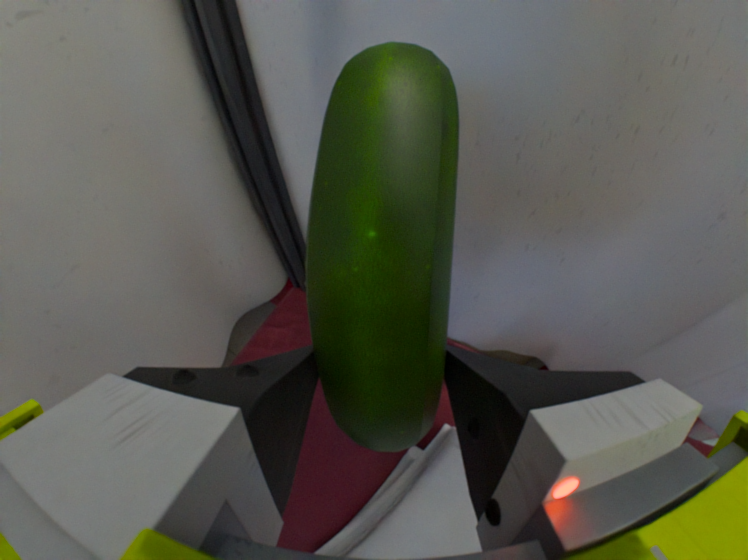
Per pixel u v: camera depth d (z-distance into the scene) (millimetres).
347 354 61
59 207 99
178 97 145
